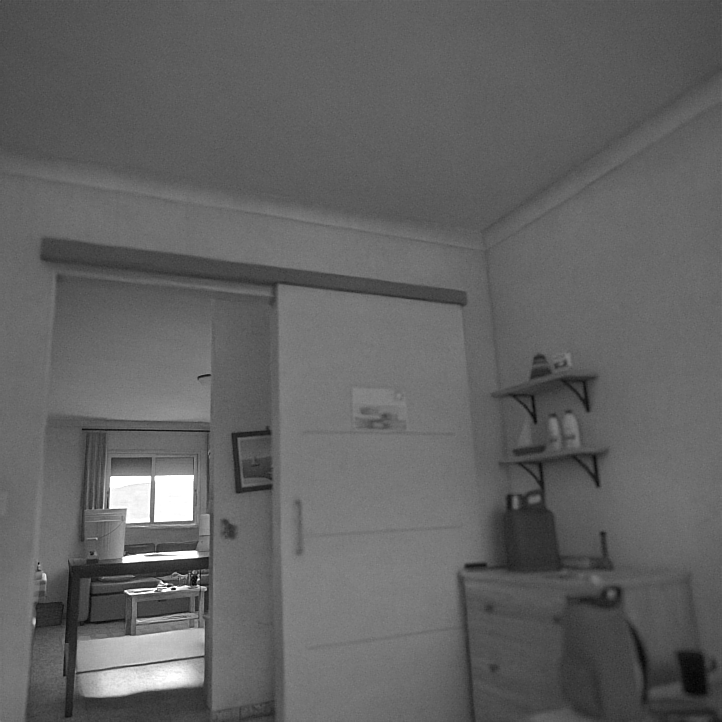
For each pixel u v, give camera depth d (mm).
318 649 2572
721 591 2191
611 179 2748
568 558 2674
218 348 3997
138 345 5278
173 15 1896
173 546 8568
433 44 2064
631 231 2634
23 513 2296
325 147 2605
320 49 2062
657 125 2514
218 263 2766
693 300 2357
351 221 3173
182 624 7149
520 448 2965
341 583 2677
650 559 2454
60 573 8171
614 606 1775
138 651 4415
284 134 2504
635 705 1642
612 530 2626
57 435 8531
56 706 4012
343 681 2584
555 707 2253
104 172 2673
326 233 3120
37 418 2388
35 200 2570
